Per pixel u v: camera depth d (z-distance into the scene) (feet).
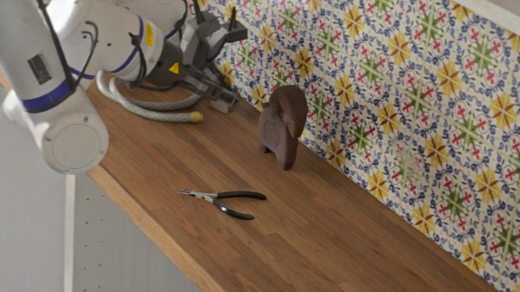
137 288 7.851
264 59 7.469
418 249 6.272
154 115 7.315
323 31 6.889
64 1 5.957
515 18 3.870
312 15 6.955
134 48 6.073
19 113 6.035
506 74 5.677
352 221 6.471
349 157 6.881
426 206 6.361
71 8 5.874
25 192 9.450
